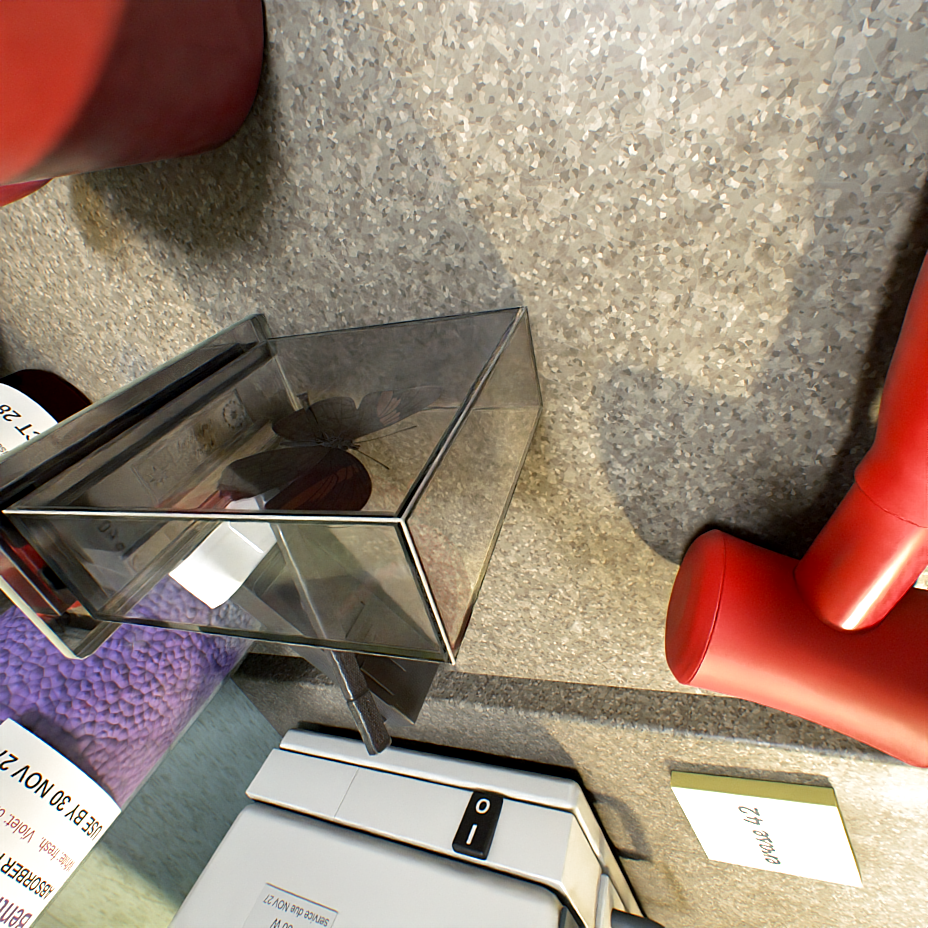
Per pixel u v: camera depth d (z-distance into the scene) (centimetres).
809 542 17.1
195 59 12.7
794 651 14.2
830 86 11.0
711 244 13.4
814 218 12.4
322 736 40.9
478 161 14.2
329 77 14.4
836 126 11.3
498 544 22.3
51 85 10.2
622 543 19.9
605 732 29.2
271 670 42.7
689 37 11.4
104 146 12.4
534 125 13.3
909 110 10.8
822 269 12.9
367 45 13.6
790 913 33.2
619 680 24.6
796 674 14.2
